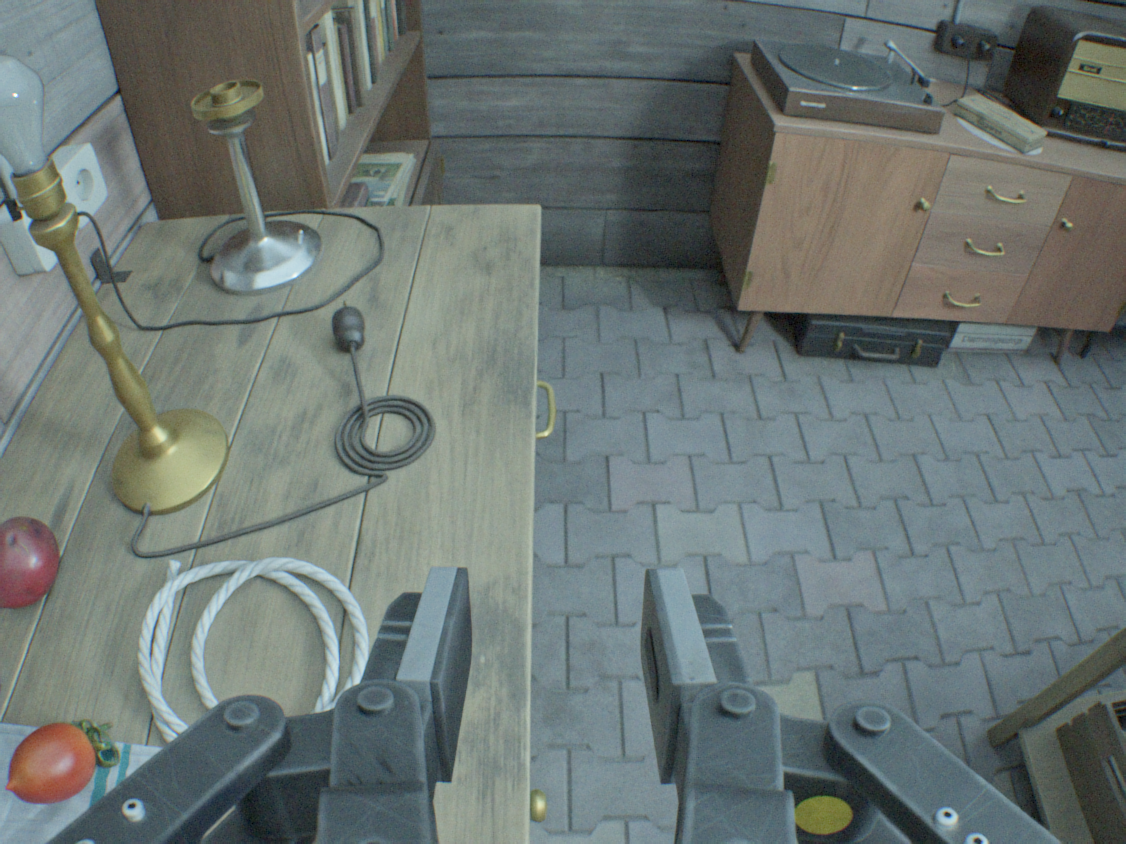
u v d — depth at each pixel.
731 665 0.110
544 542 1.551
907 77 1.496
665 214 2.077
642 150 1.921
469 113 1.830
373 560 0.580
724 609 0.126
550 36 1.673
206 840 0.085
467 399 0.706
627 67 1.738
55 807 0.407
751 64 1.640
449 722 0.108
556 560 1.521
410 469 0.646
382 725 0.089
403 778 0.080
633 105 1.819
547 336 2.004
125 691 0.480
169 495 0.597
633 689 1.327
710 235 2.131
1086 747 1.015
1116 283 1.673
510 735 0.484
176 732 0.463
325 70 1.043
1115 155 1.512
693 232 2.123
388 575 0.571
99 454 0.642
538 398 1.840
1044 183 1.462
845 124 1.423
